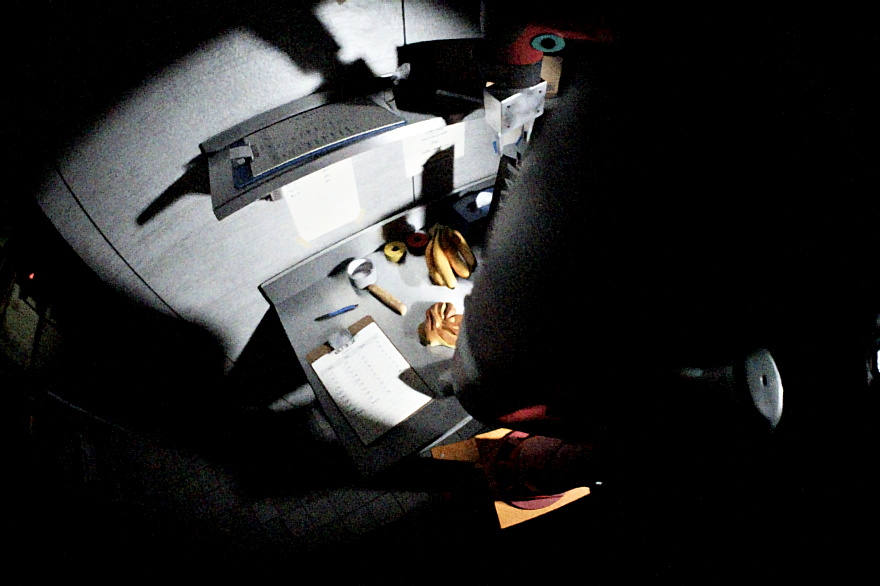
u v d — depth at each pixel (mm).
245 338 978
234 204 394
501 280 108
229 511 1248
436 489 1370
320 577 1090
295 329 883
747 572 597
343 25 449
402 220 1005
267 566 1093
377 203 921
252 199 409
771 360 124
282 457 1453
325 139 453
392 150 800
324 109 543
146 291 600
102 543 852
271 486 1358
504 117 432
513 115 437
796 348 944
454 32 581
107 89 233
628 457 252
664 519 1104
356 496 1352
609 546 1093
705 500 1090
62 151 226
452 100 549
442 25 550
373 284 940
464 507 1303
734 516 941
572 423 355
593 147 52
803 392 1240
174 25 241
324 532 1237
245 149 455
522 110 434
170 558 987
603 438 306
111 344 1832
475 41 569
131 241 489
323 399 766
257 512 1267
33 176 186
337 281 975
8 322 1168
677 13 674
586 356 77
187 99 381
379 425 724
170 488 1265
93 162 306
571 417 298
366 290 952
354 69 553
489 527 1245
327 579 1087
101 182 348
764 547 645
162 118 370
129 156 368
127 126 322
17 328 1357
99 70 189
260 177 411
